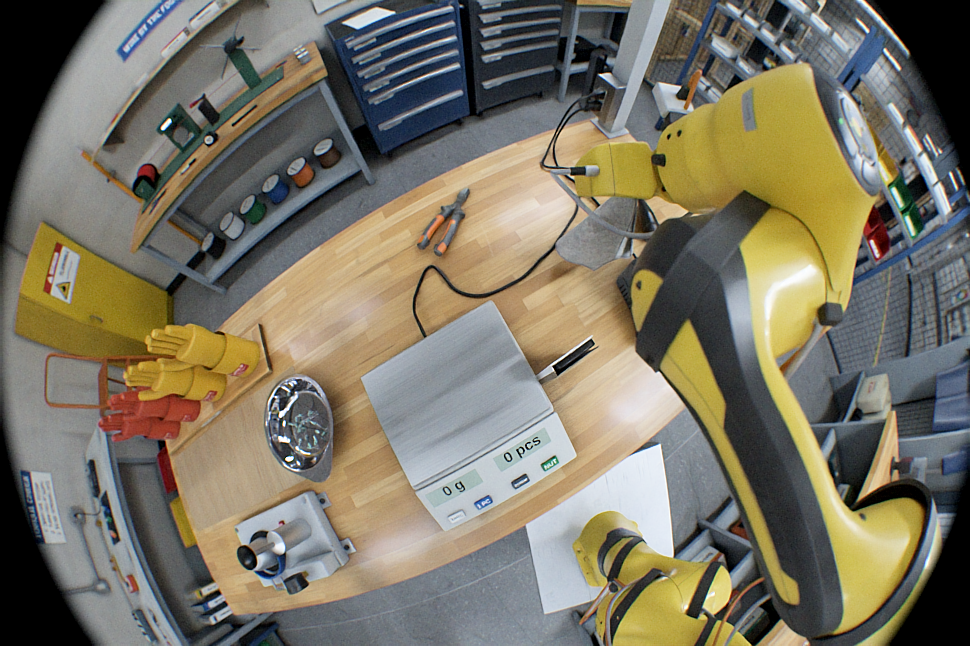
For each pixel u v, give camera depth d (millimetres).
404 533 492
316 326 595
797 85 53
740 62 892
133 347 1106
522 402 467
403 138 1657
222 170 1316
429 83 1374
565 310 588
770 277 98
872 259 630
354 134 1830
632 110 1921
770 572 72
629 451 518
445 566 1229
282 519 461
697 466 1297
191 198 1264
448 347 491
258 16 659
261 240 1713
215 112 846
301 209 1752
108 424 267
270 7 659
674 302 119
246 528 450
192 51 530
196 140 864
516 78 1572
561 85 1776
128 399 299
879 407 678
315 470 473
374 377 482
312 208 1746
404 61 1164
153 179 776
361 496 510
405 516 500
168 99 626
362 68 1078
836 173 56
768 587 69
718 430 114
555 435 474
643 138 1833
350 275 620
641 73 506
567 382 555
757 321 98
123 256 998
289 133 1480
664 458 1323
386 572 469
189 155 836
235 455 524
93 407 556
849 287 87
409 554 481
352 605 1151
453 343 492
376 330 589
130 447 941
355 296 608
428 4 904
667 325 127
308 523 462
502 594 1182
